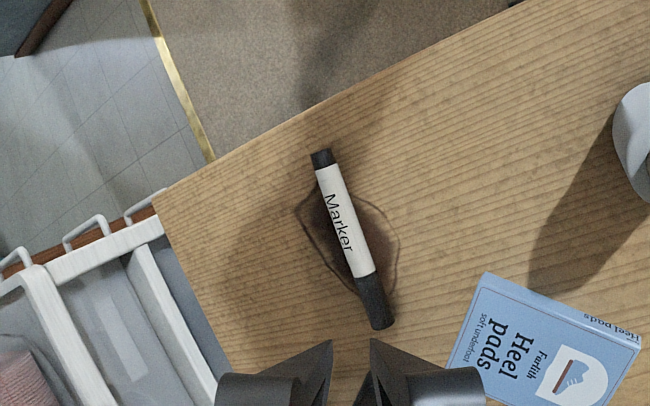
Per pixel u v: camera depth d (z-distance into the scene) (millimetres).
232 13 1311
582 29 268
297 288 437
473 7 1003
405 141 350
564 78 283
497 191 326
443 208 350
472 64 311
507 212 327
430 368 155
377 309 379
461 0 1011
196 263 493
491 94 310
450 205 346
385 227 377
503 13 291
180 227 490
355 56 1175
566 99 286
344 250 380
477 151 326
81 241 1030
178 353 551
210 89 1421
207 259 483
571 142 292
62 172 1944
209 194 457
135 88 1579
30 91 1932
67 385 485
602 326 302
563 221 308
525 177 314
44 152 1984
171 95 1505
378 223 379
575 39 272
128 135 1658
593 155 287
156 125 1573
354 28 1154
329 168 369
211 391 550
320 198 398
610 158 282
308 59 1239
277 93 1312
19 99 1999
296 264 429
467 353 352
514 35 291
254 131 1384
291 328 454
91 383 443
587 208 298
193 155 1525
